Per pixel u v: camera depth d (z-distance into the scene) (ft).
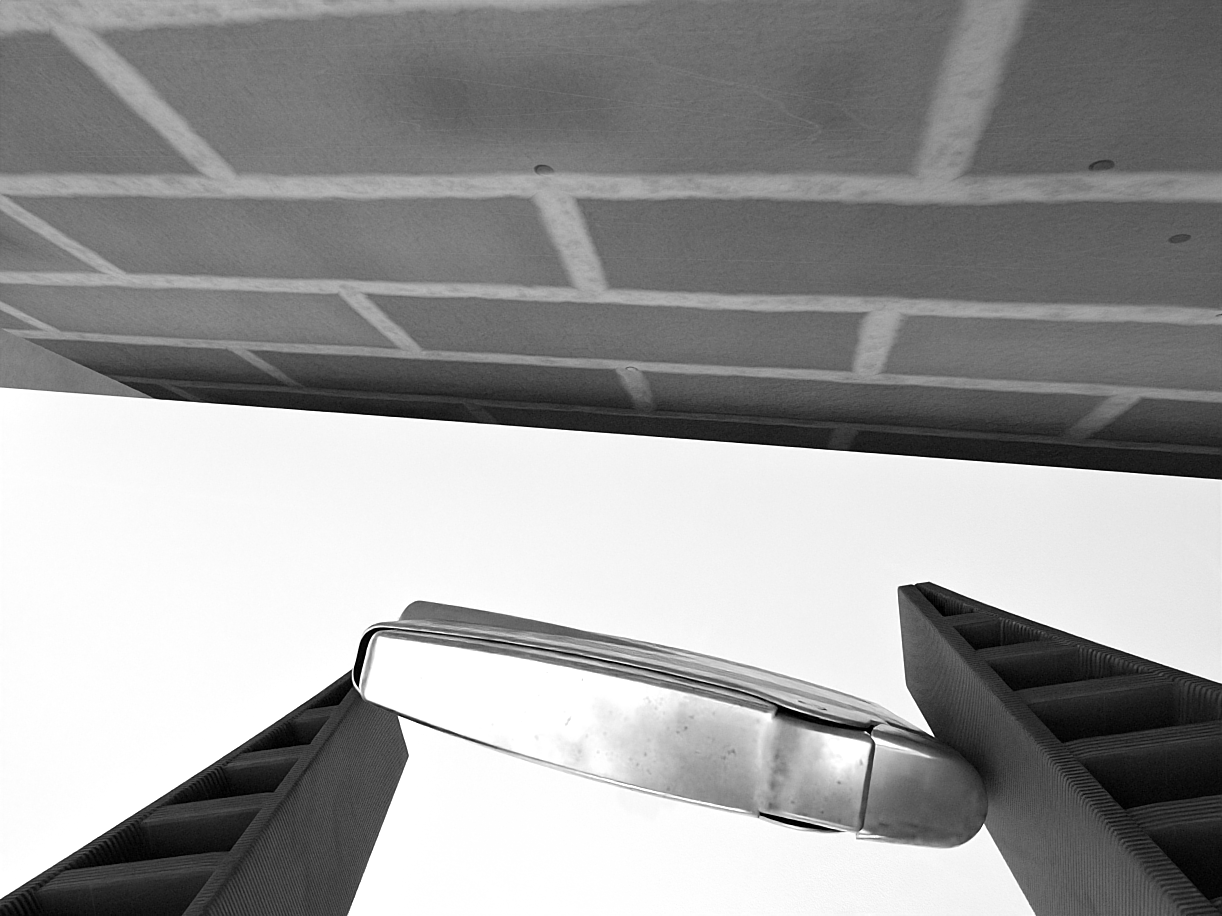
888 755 0.238
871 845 1.072
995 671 0.254
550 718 0.251
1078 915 0.197
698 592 1.200
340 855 0.275
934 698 0.293
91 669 1.363
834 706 0.276
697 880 1.101
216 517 1.391
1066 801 0.193
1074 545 1.117
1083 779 0.190
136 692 1.336
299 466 1.385
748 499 1.221
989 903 1.029
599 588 1.231
